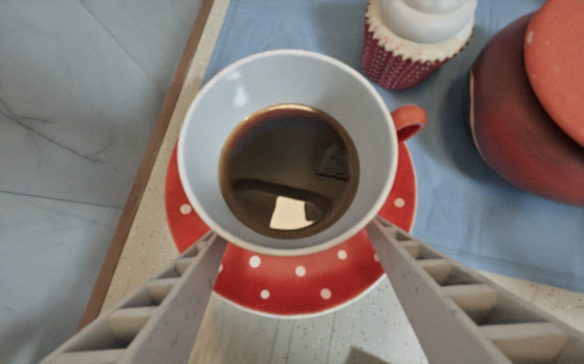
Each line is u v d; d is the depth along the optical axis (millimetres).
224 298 119
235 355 135
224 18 187
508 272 141
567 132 98
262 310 118
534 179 116
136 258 148
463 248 145
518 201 151
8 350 449
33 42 388
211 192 95
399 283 69
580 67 100
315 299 122
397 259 69
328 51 179
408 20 123
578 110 97
